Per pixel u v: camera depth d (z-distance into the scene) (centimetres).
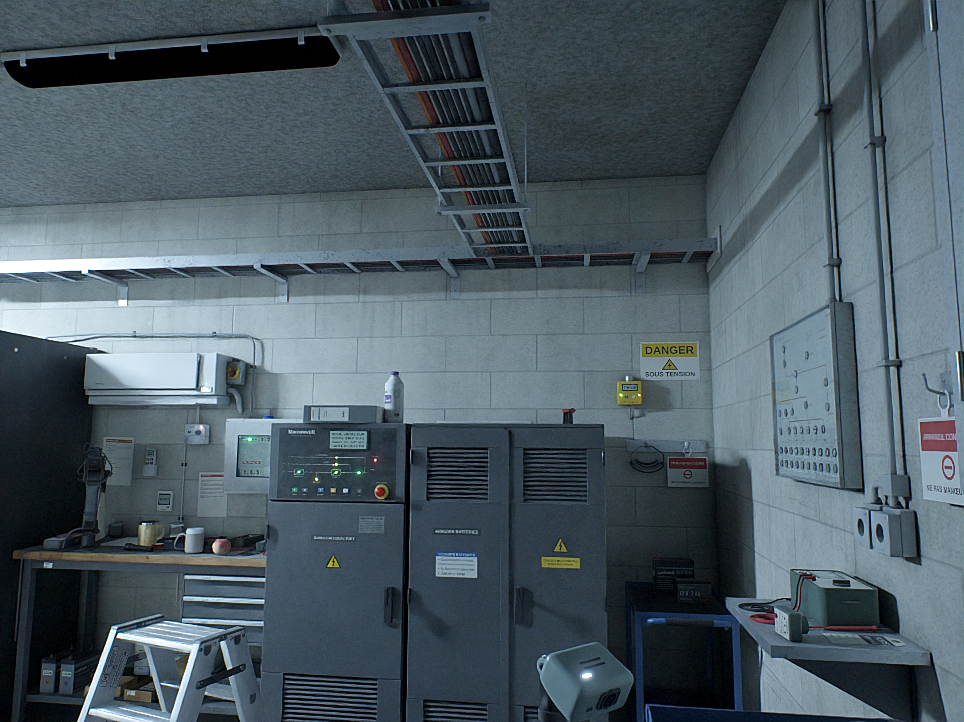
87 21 238.2
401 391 308.7
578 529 276.1
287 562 291.5
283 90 284.4
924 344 137.8
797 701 221.6
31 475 357.7
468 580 279.8
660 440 357.3
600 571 272.9
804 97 208.3
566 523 277.0
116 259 379.8
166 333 402.0
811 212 203.3
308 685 284.9
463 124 205.5
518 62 262.2
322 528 291.1
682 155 346.2
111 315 411.7
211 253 407.2
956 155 69.7
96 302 414.2
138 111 303.4
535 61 261.4
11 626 344.1
